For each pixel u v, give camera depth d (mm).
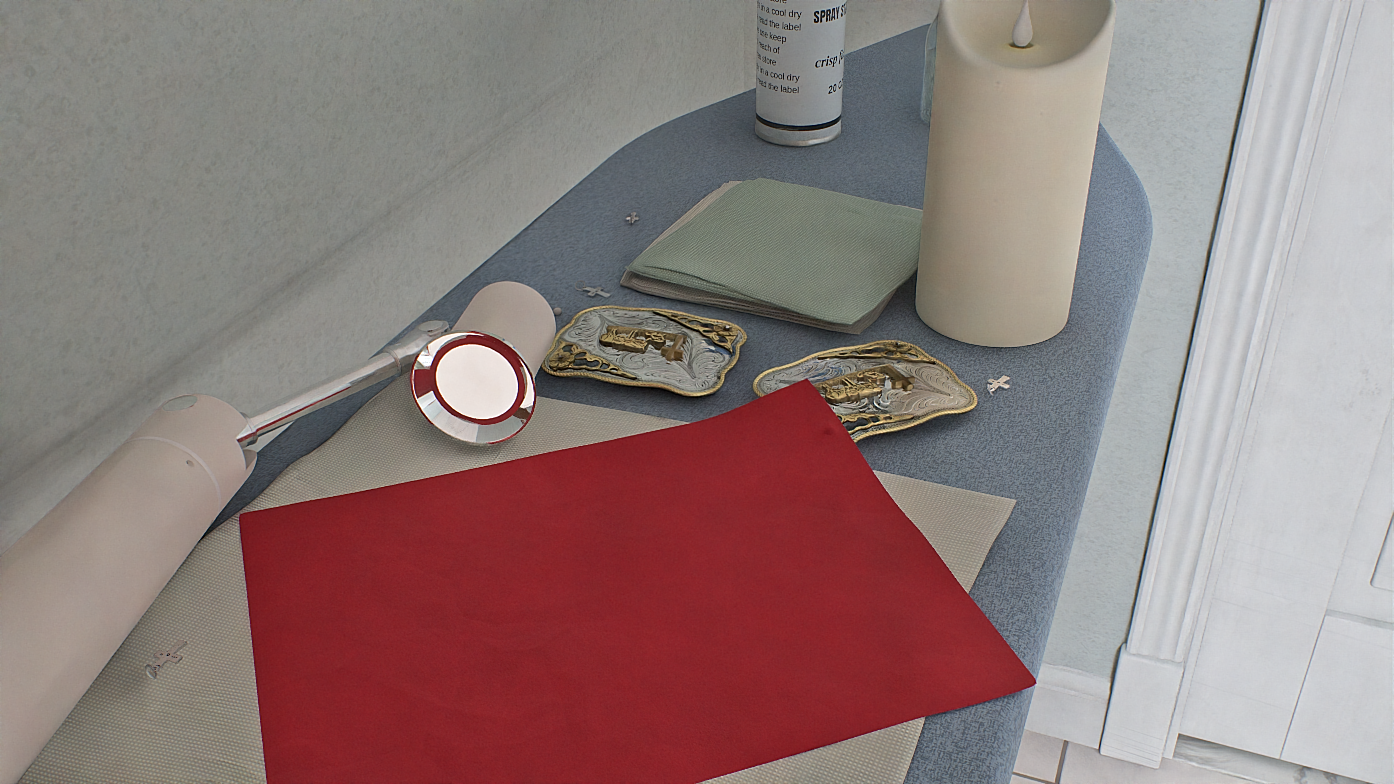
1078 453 641
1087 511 1497
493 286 674
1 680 434
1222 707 1606
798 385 669
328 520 597
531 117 976
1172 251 1311
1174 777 1607
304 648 528
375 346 842
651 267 778
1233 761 1622
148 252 643
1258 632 1535
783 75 948
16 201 566
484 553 577
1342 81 1178
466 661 521
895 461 635
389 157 817
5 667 438
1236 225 1260
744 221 834
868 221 832
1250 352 1318
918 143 975
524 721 494
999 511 599
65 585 475
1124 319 755
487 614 544
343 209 783
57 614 465
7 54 548
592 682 510
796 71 943
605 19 1059
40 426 602
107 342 630
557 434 655
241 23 673
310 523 596
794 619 540
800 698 501
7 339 575
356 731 490
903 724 491
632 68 1125
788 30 929
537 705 501
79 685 469
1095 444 657
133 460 544
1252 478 1440
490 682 511
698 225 833
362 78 776
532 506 605
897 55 1146
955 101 670
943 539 577
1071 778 1607
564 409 674
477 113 904
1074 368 706
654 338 706
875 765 475
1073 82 649
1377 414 1353
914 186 910
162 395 671
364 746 484
